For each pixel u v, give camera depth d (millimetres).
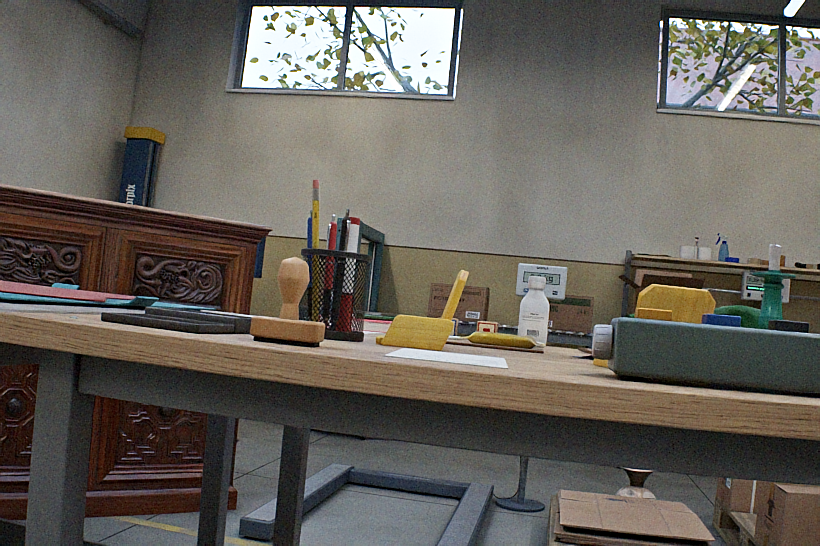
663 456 575
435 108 6078
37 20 5225
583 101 5862
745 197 5566
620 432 583
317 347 667
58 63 5522
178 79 6537
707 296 762
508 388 565
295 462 1339
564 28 5941
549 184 5854
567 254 5780
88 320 689
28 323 647
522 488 3605
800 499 2448
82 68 5823
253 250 3137
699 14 5823
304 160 6245
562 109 5887
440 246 5969
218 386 648
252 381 643
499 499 3651
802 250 5451
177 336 619
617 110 5806
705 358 597
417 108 6106
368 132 6164
